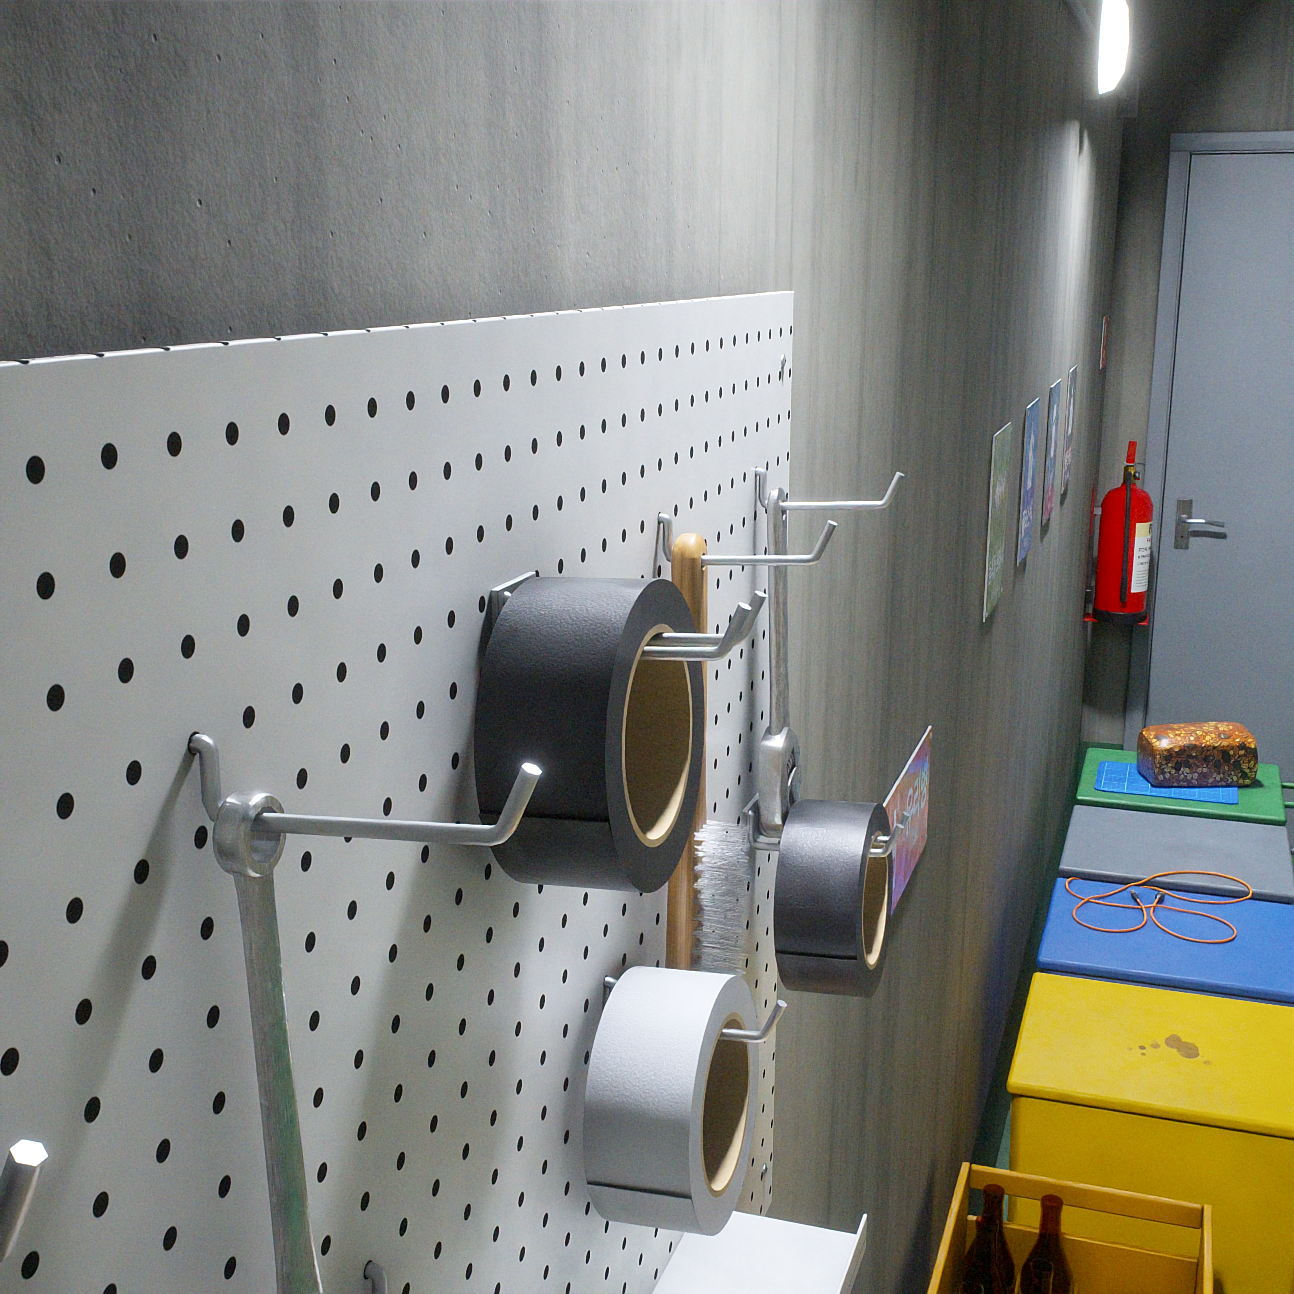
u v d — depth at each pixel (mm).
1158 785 3575
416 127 549
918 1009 1956
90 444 364
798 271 1081
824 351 1175
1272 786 3598
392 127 533
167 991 410
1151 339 4762
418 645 530
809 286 1114
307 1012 480
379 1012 525
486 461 570
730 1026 761
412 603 524
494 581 585
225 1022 437
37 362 346
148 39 409
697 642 590
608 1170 697
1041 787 3648
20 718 349
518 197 635
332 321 506
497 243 619
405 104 540
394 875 527
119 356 371
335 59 496
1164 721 5007
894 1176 1873
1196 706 4965
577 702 544
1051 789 3983
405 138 542
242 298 458
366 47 513
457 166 581
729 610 895
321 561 466
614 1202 706
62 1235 377
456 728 564
